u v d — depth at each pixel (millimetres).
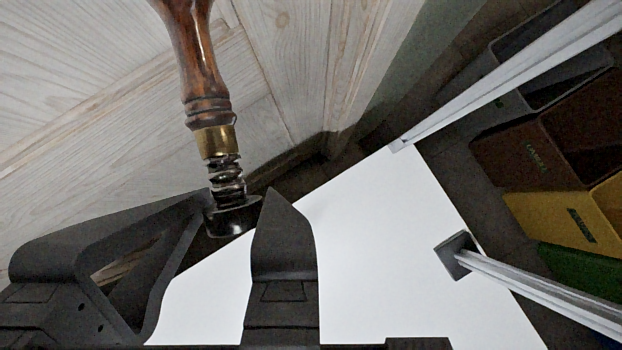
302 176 1270
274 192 130
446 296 409
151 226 99
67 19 175
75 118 243
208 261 420
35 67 191
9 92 197
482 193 1247
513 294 1220
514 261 1228
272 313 63
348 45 340
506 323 405
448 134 1264
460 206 1246
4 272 476
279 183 1271
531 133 892
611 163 866
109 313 82
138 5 192
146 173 452
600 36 127
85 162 306
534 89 1127
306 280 71
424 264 412
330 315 412
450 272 400
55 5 164
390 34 291
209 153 122
